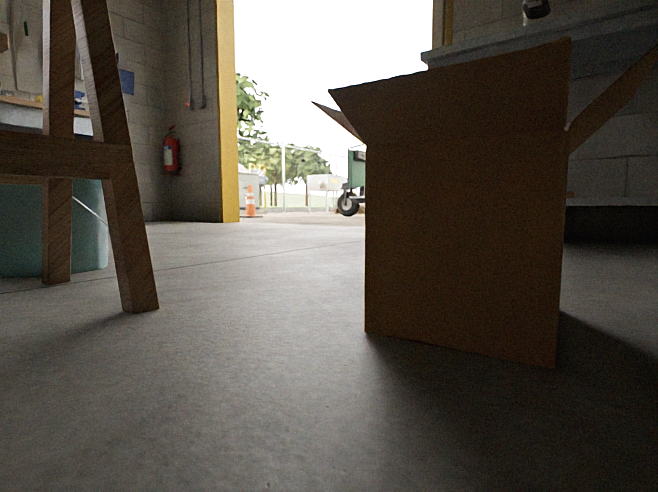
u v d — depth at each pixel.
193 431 0.290
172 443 0.276
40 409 0.322
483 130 0.404
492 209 0.415
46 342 0.480
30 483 0.237
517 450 0.267
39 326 0.543
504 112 0.371
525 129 0.388
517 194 0.400
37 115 2.673
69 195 0.809
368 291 0.504
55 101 0.744
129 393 0.349
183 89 3.946
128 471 0.247
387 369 0.399
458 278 0.440
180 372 0.393
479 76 0.335
